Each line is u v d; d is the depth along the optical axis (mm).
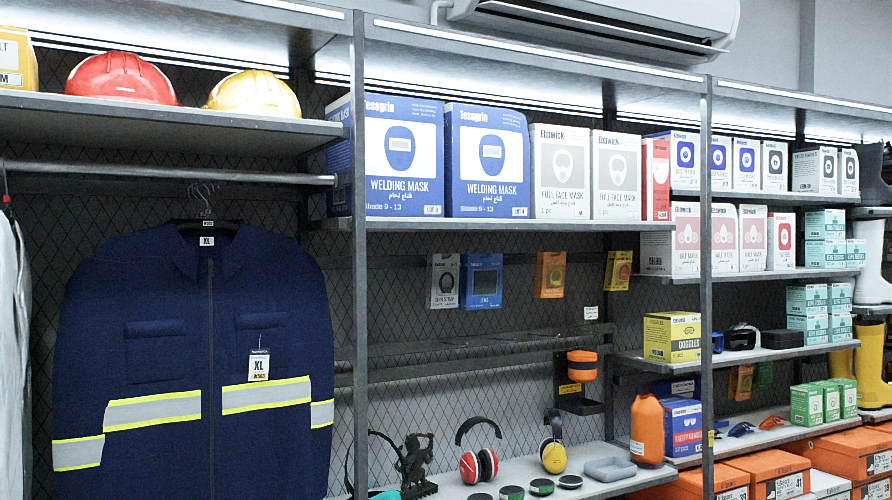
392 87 1897
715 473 2133
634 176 1955
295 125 1320
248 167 1731
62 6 1311
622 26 2329
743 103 2256
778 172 2409
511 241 2168
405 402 1972
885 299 2759
